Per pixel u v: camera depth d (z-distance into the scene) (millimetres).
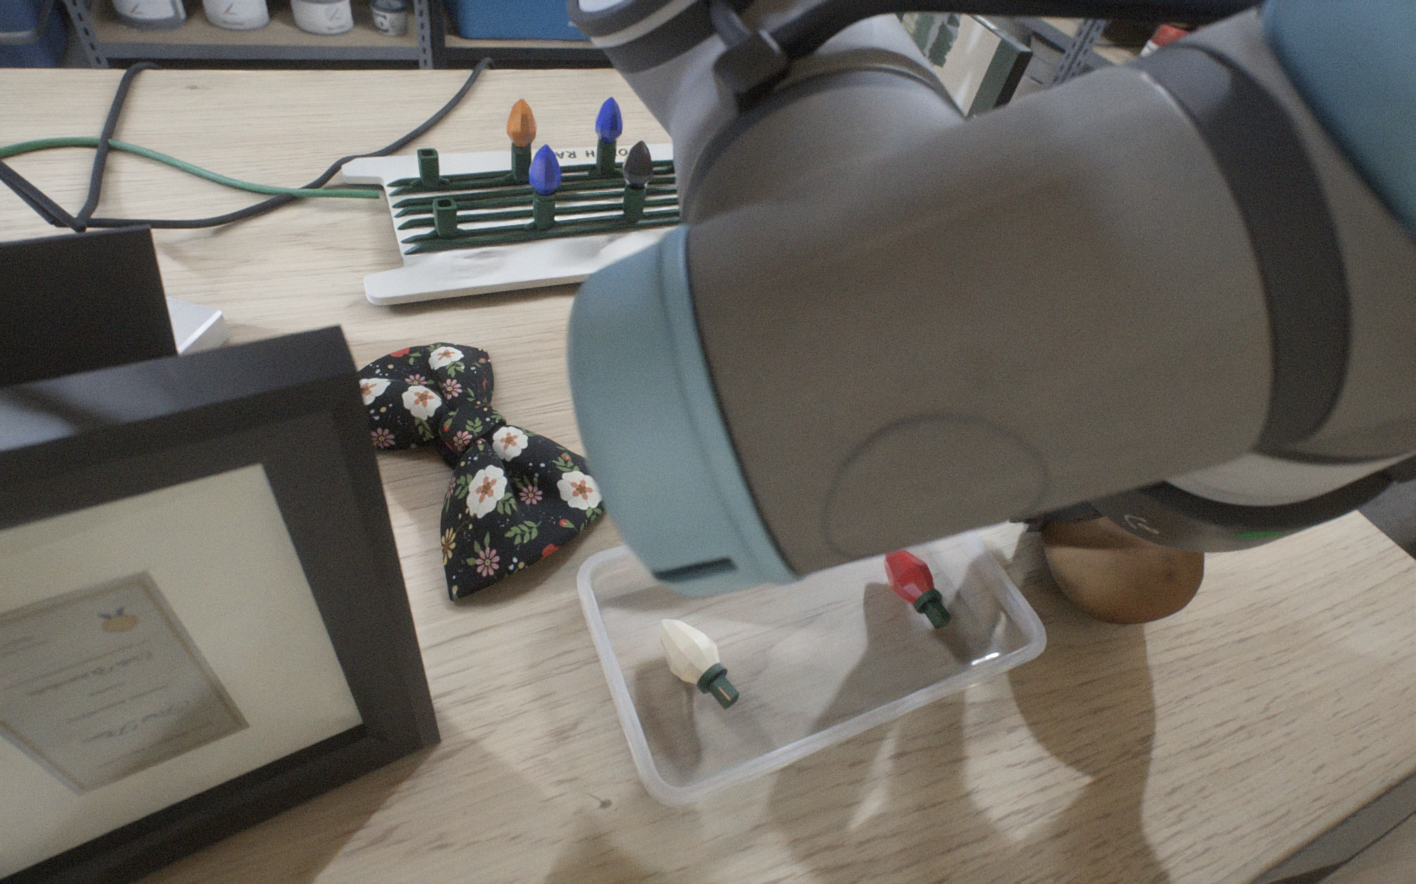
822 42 134
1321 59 82
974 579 335
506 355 381
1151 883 258
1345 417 96
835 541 108
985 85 466
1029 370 92
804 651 297
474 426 315
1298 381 90
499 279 405
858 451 98
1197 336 88
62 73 489
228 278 385
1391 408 95
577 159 506
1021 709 295
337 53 2282
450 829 233
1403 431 120
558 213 456
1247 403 92
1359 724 318
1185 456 99
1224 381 90
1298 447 136
